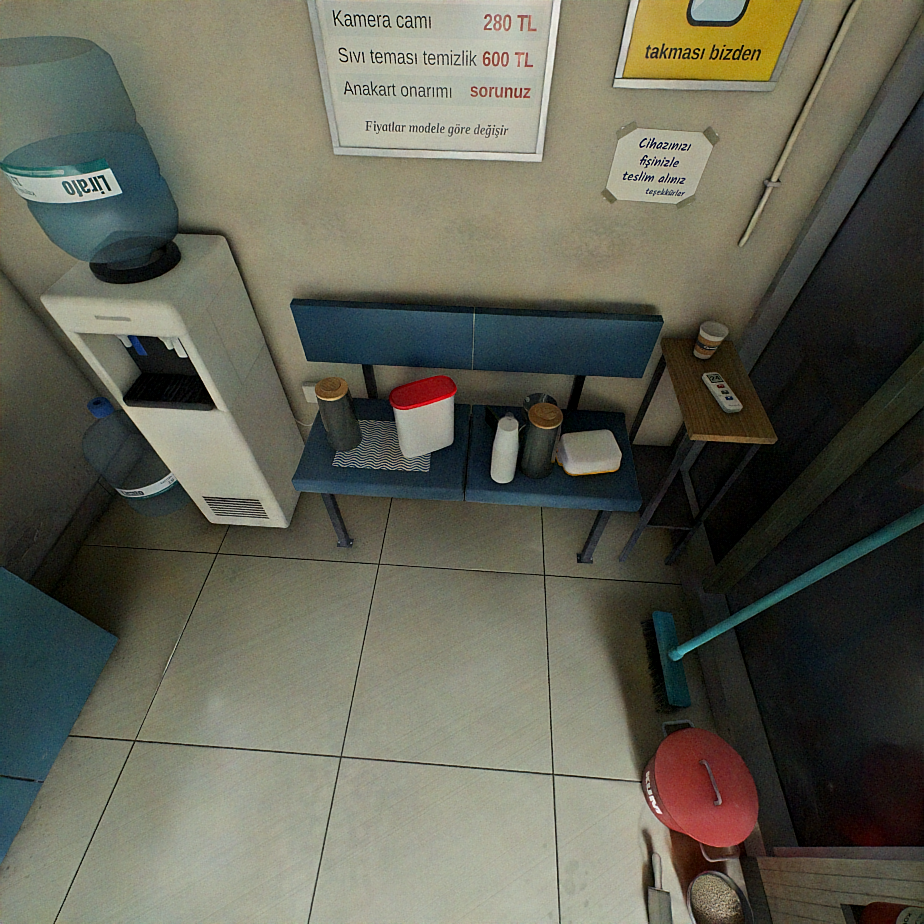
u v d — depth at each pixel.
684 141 1.062
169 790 1.309
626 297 1.364
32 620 1.187
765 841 1.170
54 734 1.272
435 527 1.835
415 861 1.218
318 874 1.203
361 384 1.695
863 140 1.012
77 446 1.739
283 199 1.219
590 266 1.300
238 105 1.069
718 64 0.954
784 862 1.059
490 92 1.013
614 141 1.072
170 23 0.969
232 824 1.263
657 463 1.707
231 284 1.308
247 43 0.984
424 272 1.347
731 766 1.165
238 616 1.612
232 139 1.122
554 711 1.436
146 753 1.363
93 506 1.815
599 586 1.690
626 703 1.452
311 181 1.181
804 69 0.957
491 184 1.158
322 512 1.875
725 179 1.116
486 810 1.285
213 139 1.125
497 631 1.586
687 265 1.280
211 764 1.347
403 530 1.826
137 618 1.605
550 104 1.028
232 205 1.240
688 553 1.662
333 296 1.427
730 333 1.432
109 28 0.982
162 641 1.558
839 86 0.974
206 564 1.731
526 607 1.639
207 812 1.279
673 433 1.779
